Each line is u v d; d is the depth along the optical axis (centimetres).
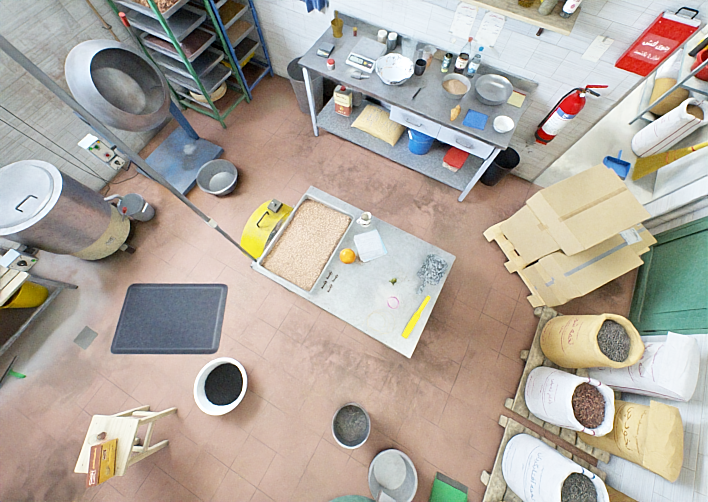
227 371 218.3
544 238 210.7
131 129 202.1
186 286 245.2
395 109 216.9
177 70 261.6
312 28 260.6
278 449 205.1
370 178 286.8
